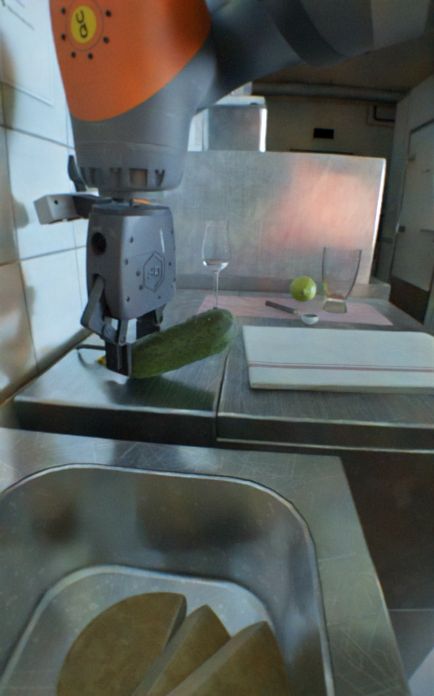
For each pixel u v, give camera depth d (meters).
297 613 0.213
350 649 0.153
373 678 0.139
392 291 3.564
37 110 0.388
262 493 0.262
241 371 0.431
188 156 0.794
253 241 0.861
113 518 0.298
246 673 0.192
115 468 0.278
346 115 4.727
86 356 0.466
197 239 0.872
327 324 0.627
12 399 0.404
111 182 0.277
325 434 0.337
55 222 0.330
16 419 0.413
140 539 0.304
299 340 0.524
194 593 0.300
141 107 0.243
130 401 0.357
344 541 0.214
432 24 0.183
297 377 0.399
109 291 0.319
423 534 0.380
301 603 0.208
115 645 0.230
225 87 0.312
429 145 2.699
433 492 0.354
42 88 0.384
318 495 0.253
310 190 0.798
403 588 0.423
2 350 0.381
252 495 0.268
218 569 0.308
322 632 0.162
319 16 0.184
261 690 0.188
